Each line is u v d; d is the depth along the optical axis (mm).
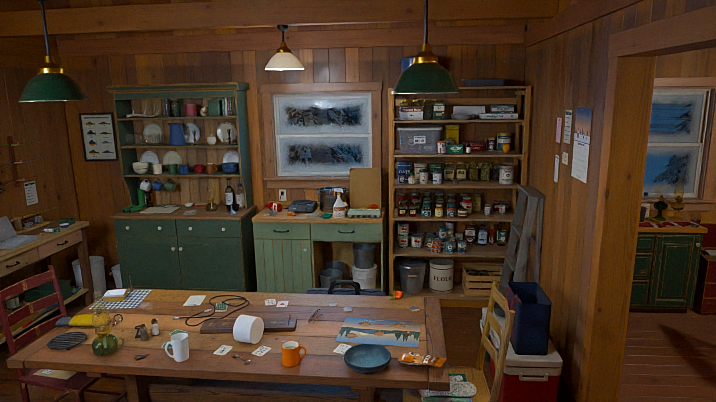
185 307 2895
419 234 4765
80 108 5018
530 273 3865
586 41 2877
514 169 4644
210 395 2756
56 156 4929
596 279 2652
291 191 4971
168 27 3755
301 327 2623
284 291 4644
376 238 4433
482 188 4760
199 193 5064
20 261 3851
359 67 4634
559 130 3400
